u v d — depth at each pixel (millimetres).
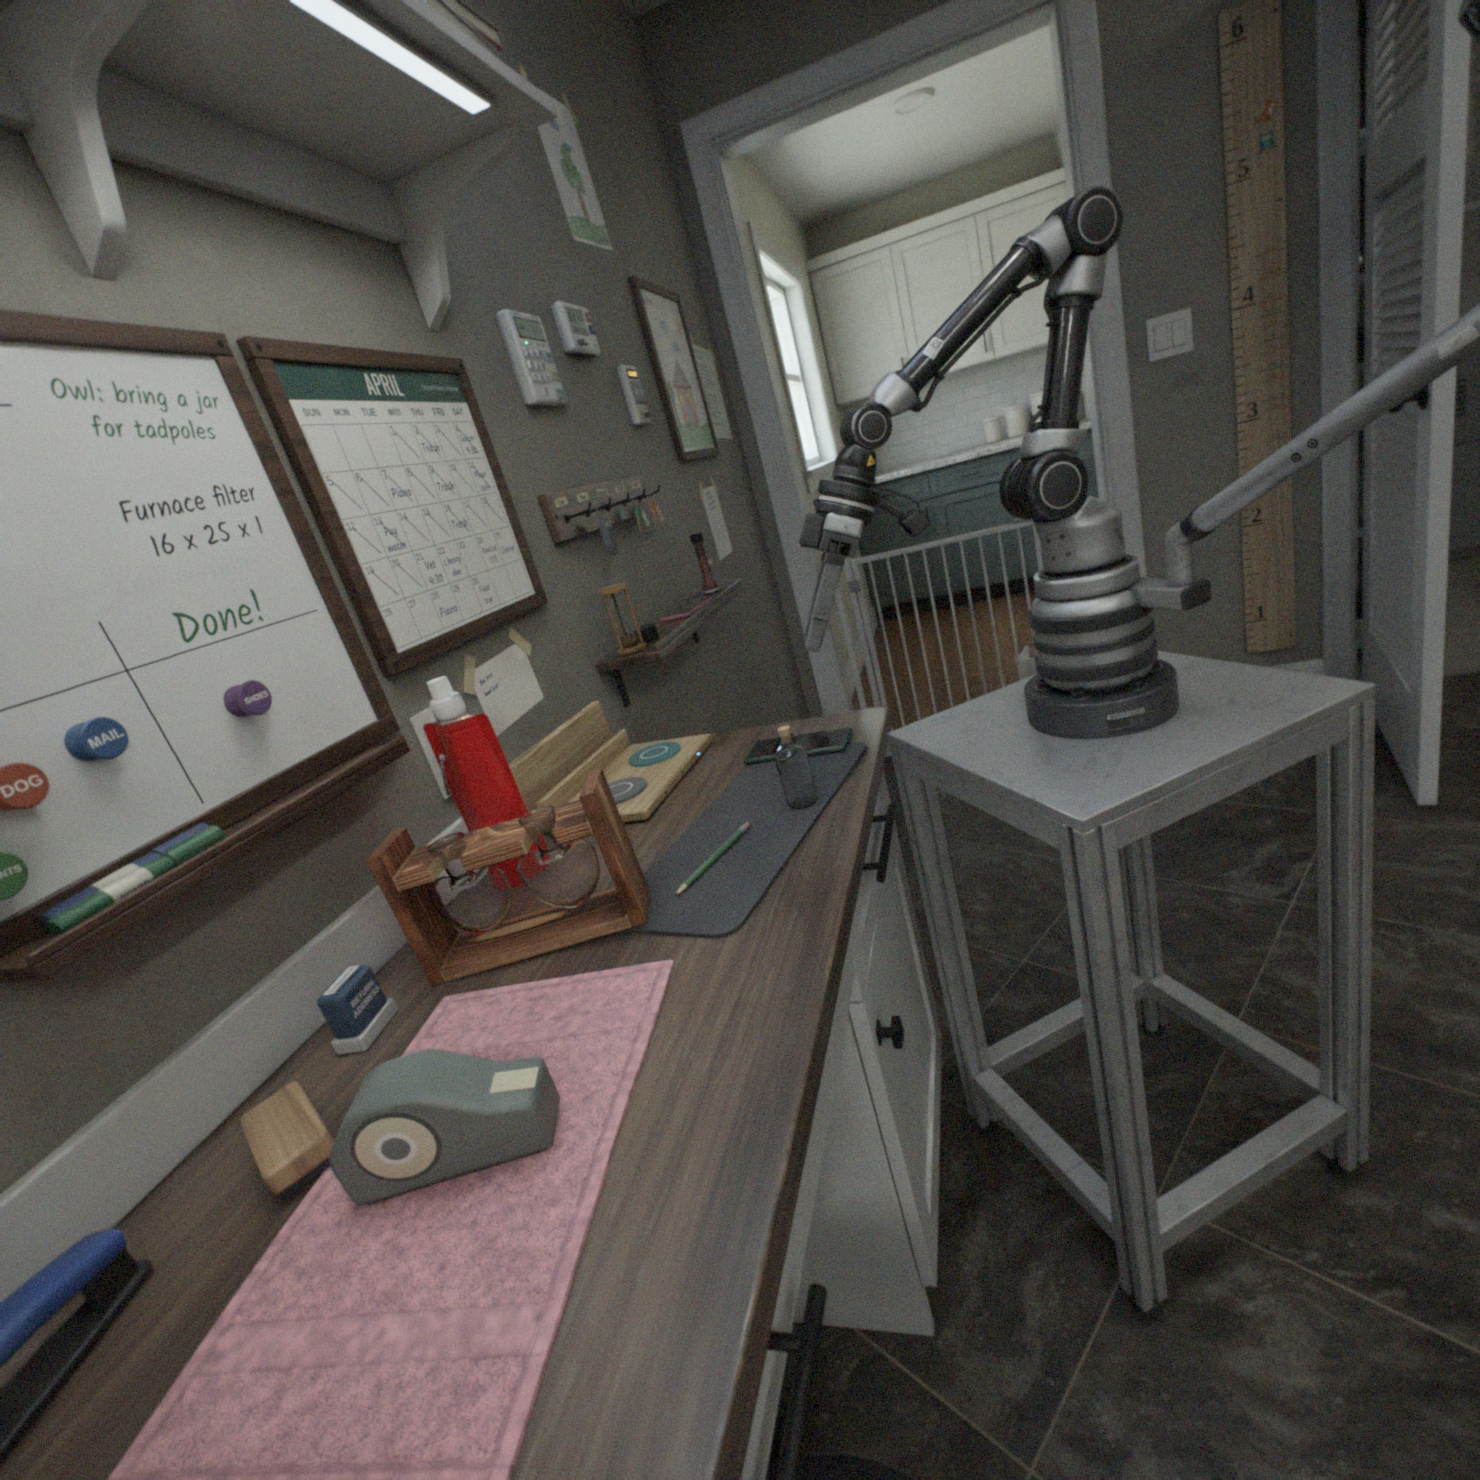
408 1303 442
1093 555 861
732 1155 484
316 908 784
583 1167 501
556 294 1485
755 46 2155
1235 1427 873
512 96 911
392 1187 512
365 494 920
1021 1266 1095
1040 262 791
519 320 1286
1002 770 889
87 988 587
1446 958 1396
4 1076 533
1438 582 1621
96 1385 450
